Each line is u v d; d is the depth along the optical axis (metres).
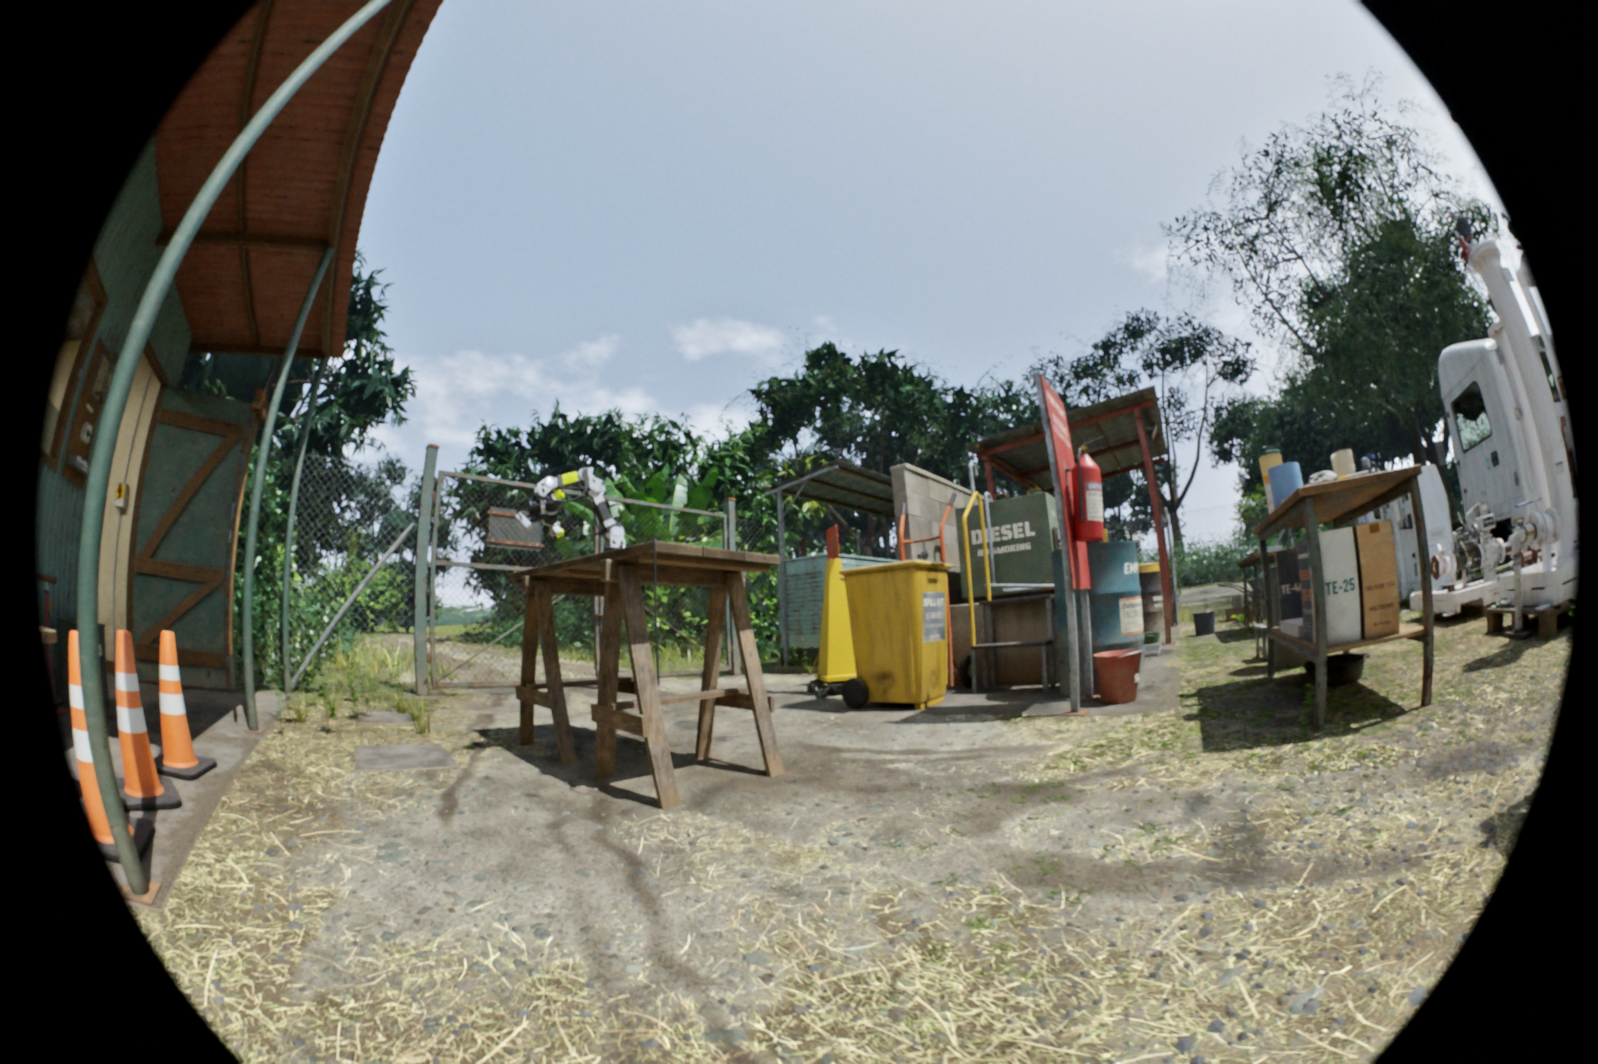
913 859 0.988
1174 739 1.477
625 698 3.744
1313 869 0.445
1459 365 1.860
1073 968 0.494
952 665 3.517
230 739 1.011
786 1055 0.400
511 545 3.887
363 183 1.430
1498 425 1.317
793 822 1.273
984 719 2.409
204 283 1.229
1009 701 2.808
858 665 3.119
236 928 0.237
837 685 3.706
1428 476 2.247
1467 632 1.022
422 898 0.629
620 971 0.565
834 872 0.957
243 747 1.001
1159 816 0.925
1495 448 1.448
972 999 0.482
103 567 0.860
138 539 1.127
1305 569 1.369
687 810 1.366
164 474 1.344
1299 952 0.286
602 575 1.583
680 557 1.584
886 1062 0.378
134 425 1.117
